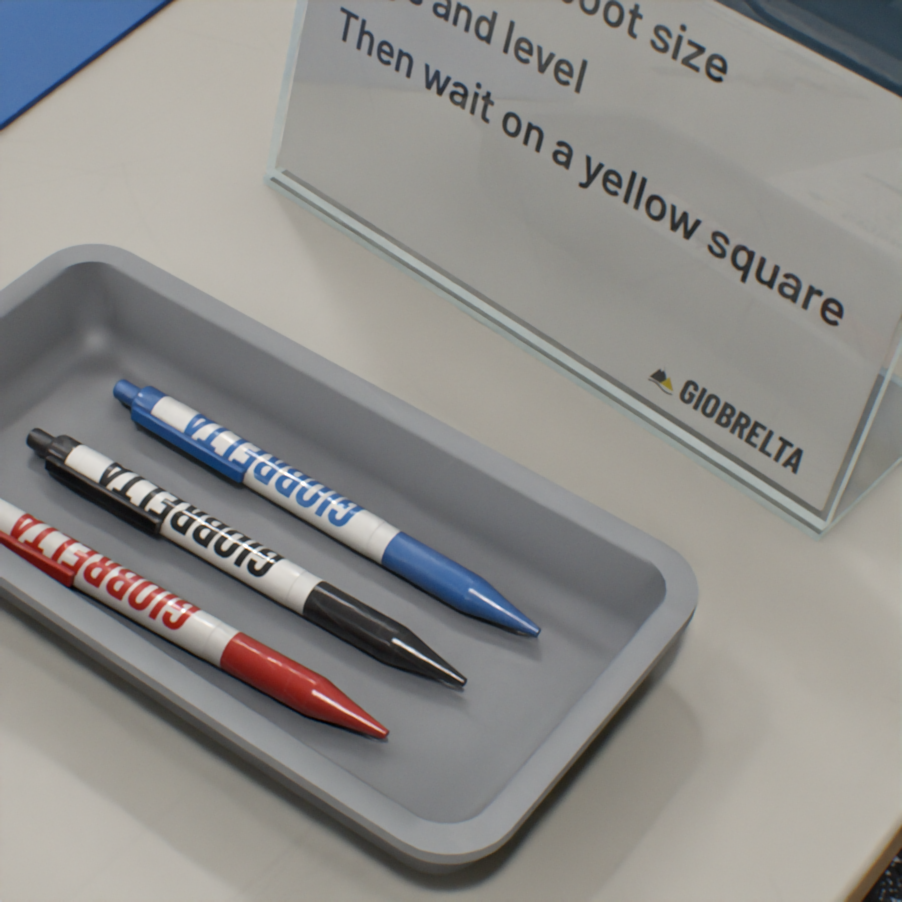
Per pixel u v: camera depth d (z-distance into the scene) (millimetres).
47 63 659
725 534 517
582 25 515
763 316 506
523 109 539
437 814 444
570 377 557
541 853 442
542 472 531
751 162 493
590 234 537
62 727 462
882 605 500
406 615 487
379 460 511
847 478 506
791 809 452
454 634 483
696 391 530
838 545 515
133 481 503
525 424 544
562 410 549
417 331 571
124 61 667
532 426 544
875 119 464
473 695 470
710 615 496
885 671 484
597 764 461
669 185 513
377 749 457
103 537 502
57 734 461
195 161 626
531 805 416
